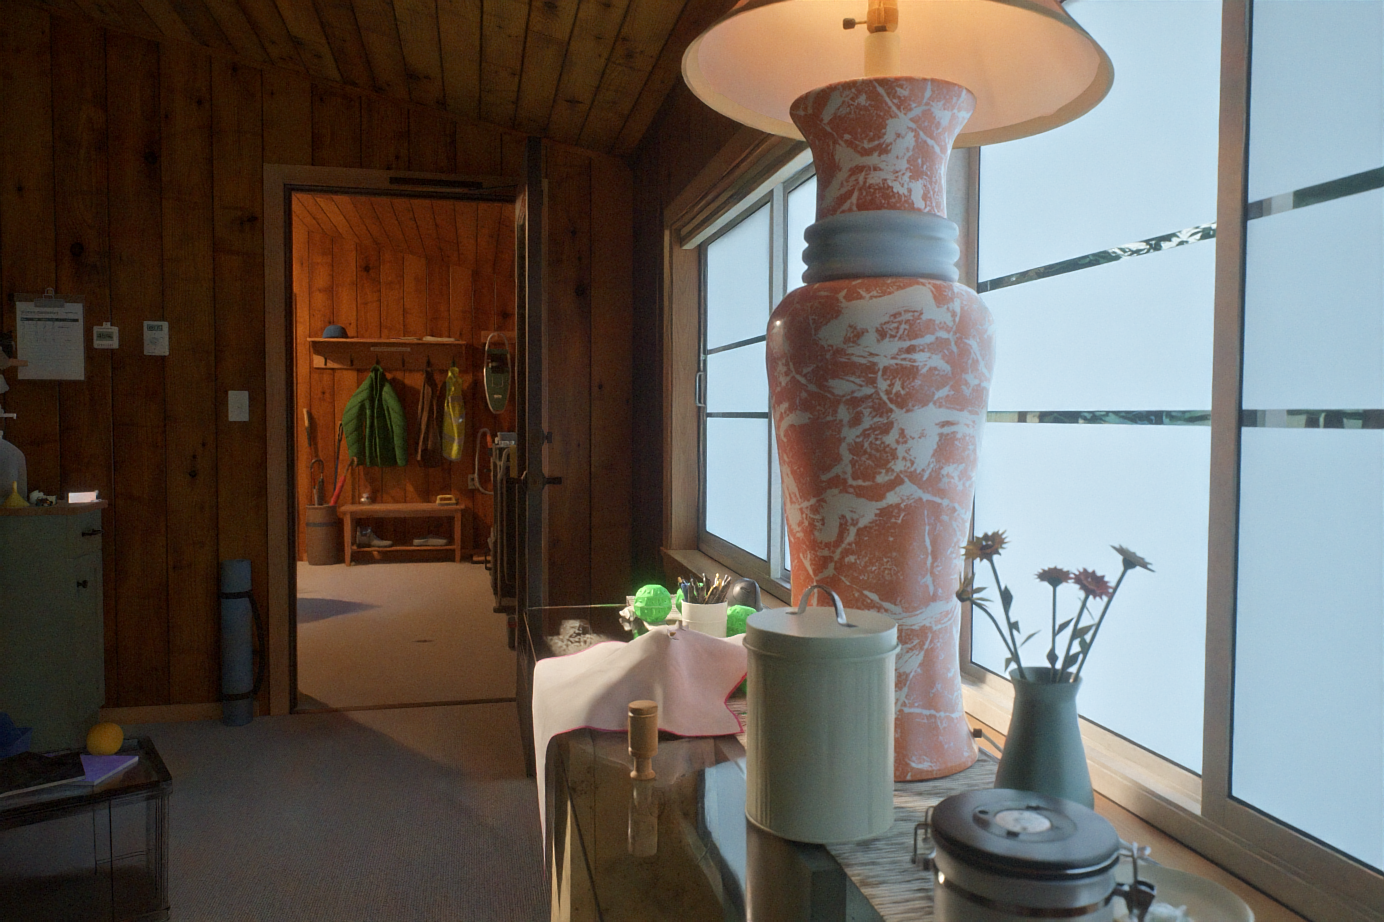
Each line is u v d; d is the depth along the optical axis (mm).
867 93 1101
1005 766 920
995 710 1449
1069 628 1351
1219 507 1023
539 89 3433
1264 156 968
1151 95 1183
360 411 7745
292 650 3905
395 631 5362
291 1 3090
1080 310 1323
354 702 4044
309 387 7828
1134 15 1213
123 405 3710
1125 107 1231
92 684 3606
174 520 3764
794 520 1180
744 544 2838
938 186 1153
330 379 7860
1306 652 922
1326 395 899
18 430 3636
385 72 3586
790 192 2529
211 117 3739
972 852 675
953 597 1157
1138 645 1211
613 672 1356
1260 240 974
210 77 3731
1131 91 1219
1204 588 1101
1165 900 820
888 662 976
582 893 1210
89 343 3676
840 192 1150
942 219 1136
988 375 1141
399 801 3016
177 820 2867
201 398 3767
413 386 8001
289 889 2456
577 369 4073
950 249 1144
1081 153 1320
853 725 950
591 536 4114
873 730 961
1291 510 938
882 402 1085
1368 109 856
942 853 700
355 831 2798
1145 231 1195
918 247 1117
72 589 3422
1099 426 1284
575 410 4078
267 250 3780
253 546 3829
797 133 1426
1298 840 926
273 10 3198
